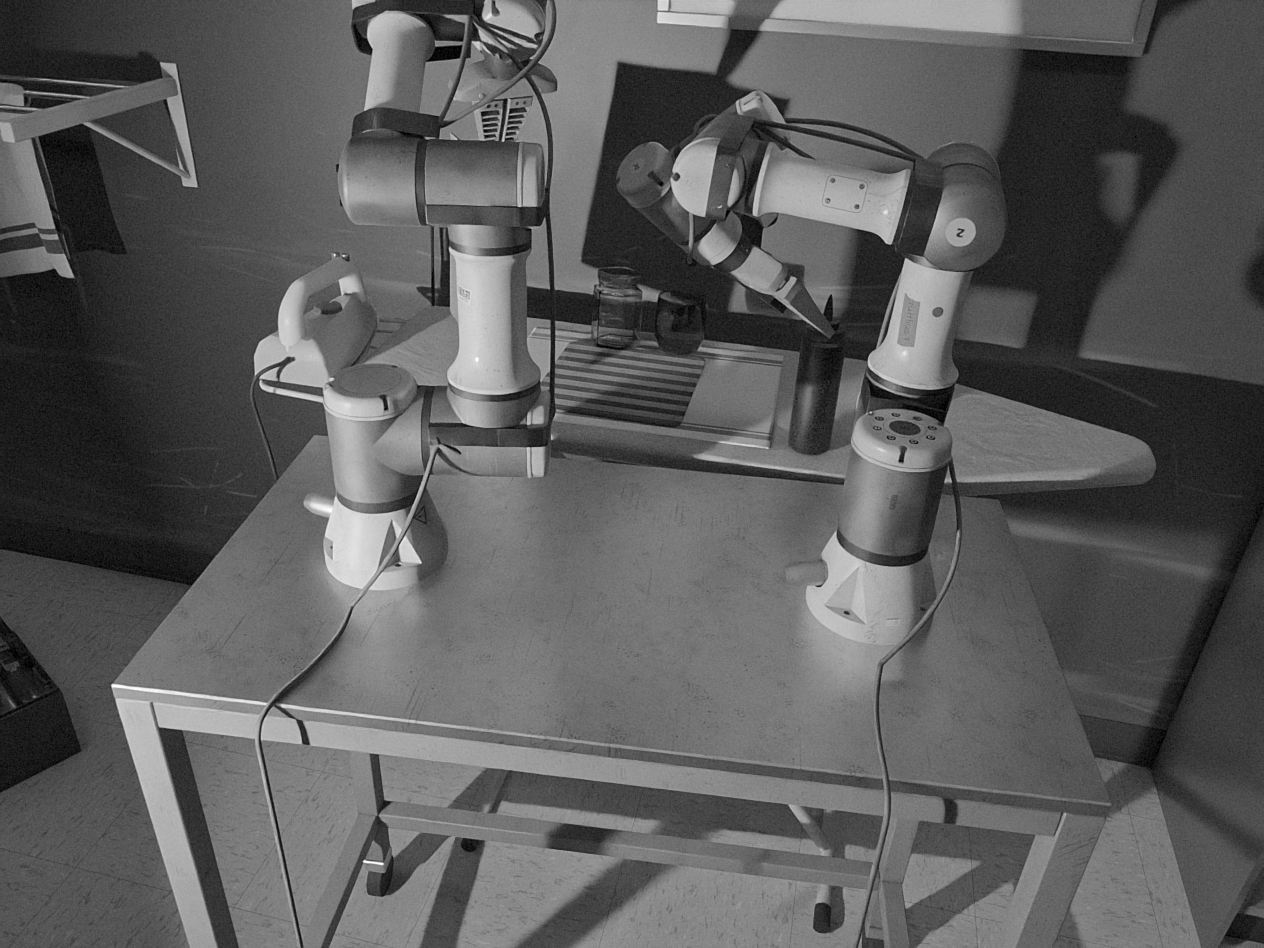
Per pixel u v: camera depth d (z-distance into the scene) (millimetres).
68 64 1819
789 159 852
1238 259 1524
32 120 1484
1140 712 1967
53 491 2373
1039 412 1420
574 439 1311
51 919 1646
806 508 1179
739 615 1004
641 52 1578
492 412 940
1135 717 1976
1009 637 990
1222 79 1414
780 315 1738
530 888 1729
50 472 2344
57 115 1529
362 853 1546
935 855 1818
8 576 2416
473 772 1946
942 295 944
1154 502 1747
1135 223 1533
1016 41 1435
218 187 1871
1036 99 1481
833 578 980
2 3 1790
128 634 2253
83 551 2446
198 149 1842
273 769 1934
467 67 1111
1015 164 1532
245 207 1879
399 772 1939
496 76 1102
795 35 1515
